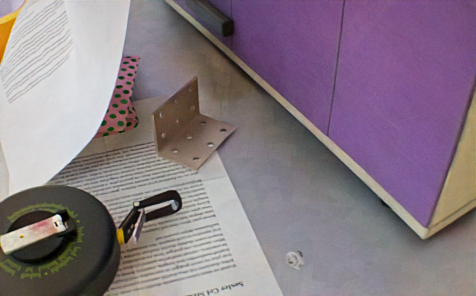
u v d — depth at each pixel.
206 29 0.516
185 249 0.340
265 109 0.456
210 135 0.424
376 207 0.368
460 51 0.238
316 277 0.323
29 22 0.483
